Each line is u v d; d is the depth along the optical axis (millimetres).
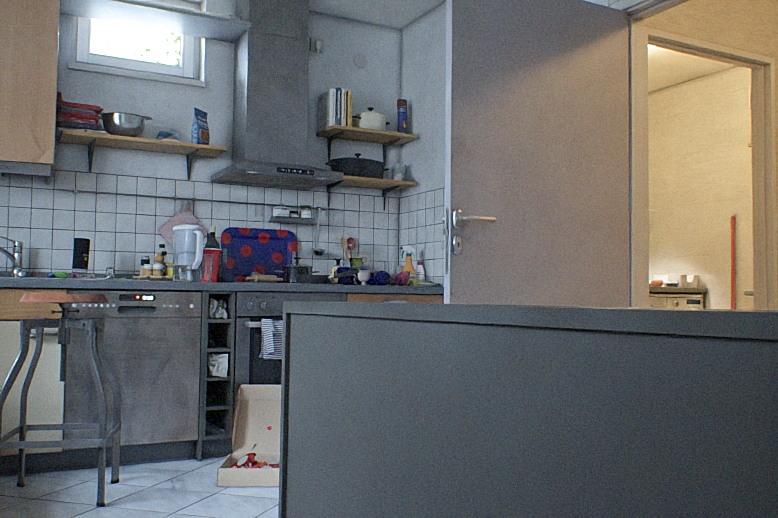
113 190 4081
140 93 4172
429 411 1187
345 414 1430
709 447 756
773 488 696
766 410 705
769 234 3781
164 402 3606
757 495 710
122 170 4112
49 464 3427
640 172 3240
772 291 3757
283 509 1651
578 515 905
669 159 6182
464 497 1100
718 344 752
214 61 4373
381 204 4839
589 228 3033
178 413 3634
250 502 2952
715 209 5775
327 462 1487
